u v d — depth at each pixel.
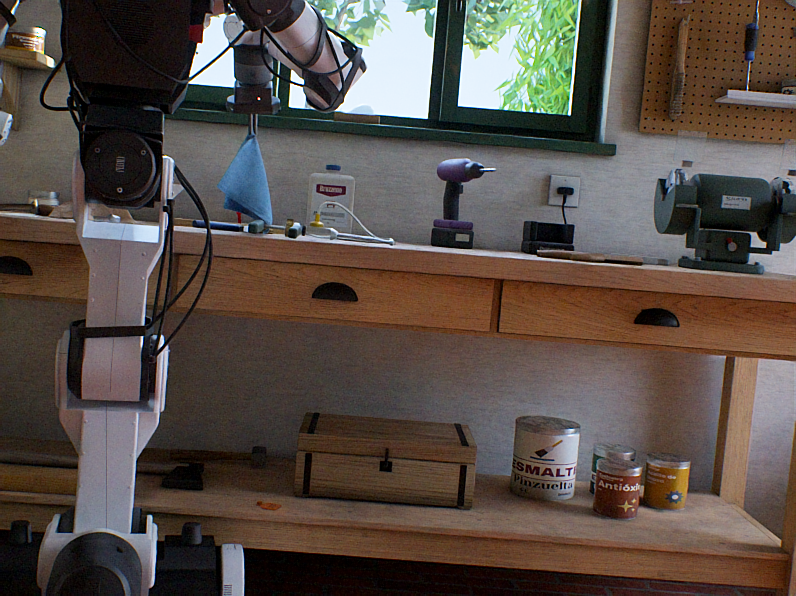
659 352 2.860
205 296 2.243
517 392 2.865
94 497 1.852
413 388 2.861
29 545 2.056
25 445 2.727
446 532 2.296
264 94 2.256
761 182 2.455
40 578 1.737
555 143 2.780
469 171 2.517
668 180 2.529
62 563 1.639
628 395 2.869
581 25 2.876
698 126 2.788
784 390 2.873
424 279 2.244
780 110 2.786
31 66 2.709
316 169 2.809
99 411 1.871
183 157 2.802
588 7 2.873
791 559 2.298
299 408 2.863
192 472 2.495
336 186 2.687
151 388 1.865
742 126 2.789
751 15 2.765
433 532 2.295
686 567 2.316
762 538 2.415
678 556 2.314
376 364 2.855
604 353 2.859
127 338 1.829
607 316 2.255
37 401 2.854
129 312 1.839
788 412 2.878
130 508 1.864
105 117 1.713
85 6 1.659
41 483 2.303
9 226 2.170
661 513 2.564
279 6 1.836
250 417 2.863
